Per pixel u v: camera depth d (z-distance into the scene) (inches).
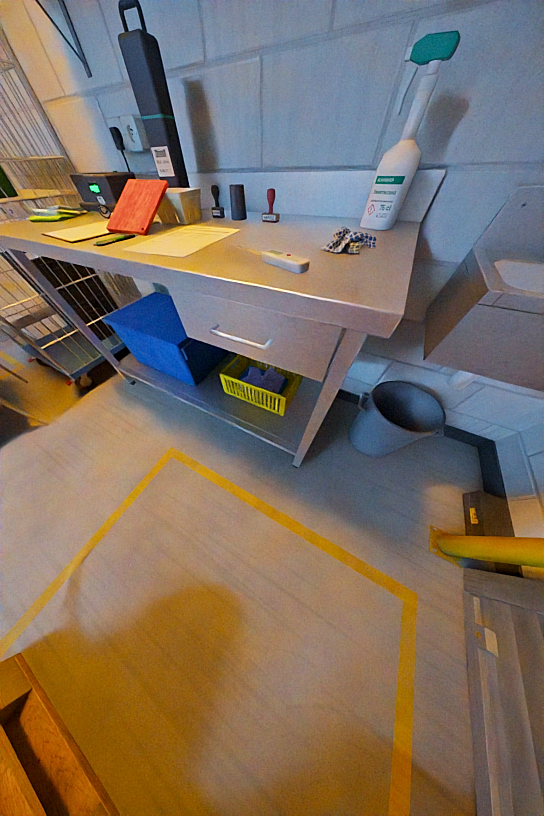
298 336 14.81
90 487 39.12
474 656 23.97
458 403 37.03
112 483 39.48
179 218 24.64
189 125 26.34
